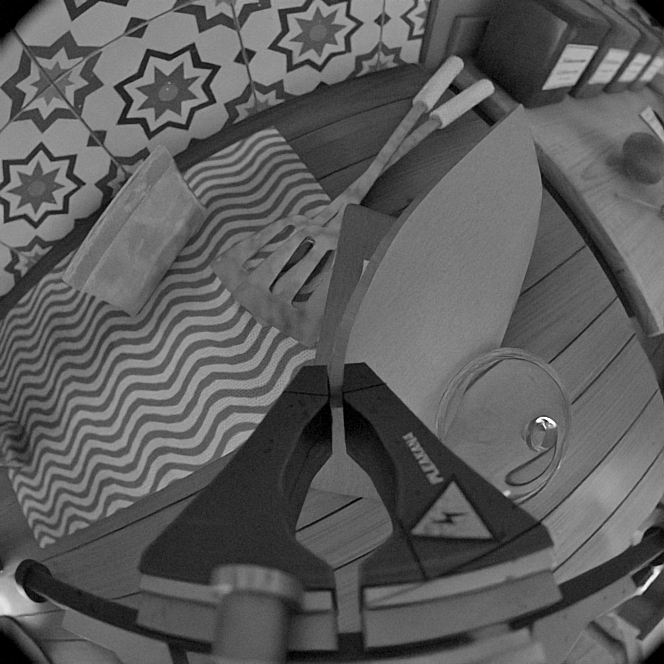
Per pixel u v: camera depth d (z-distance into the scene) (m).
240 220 0.265
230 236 0.262
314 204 0.267
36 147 0.163
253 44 0.208
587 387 0.237
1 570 0.184
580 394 0.236
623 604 0.395
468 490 0.067
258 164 0.277
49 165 0.187
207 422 0.233
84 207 0.257
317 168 0.276
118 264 0.198
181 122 0.249
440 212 0.133
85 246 0.164
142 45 0.153
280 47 0.224
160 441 0.230
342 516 0.220
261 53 0.222
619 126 0.307
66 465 0.223
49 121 0.153
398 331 0.154
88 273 0.177
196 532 0.059
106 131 0.204
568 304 0.250
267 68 0.242
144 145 0.246
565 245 0.262
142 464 0.226
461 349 0.179
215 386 0.238
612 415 0.230
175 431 0.231
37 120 0.144
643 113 0.319
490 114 0.327
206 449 0.229
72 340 0.246
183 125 0.253
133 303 0.233
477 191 0.144
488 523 0.058
